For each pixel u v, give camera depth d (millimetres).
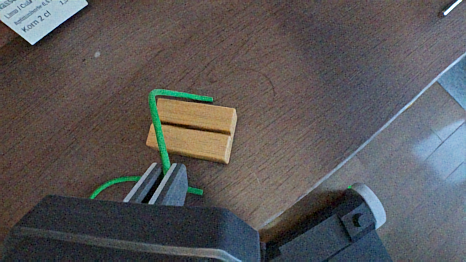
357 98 243
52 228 85
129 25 304
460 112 1031
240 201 229
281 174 231
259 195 228
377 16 269
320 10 279
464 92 1053
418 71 244
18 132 280
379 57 254
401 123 1054
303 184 226
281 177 231
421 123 1041
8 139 279
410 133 1035
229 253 81
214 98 260
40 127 278
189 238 84
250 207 226
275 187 229
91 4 328
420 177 975
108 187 246
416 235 911
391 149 1027
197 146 222
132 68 284
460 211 913
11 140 278
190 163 244
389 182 989
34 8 276
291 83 256
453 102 1049
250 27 281
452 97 1056
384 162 1016
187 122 229
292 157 235
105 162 254
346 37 265
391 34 261
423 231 911
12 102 295
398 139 1035
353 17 272
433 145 1006
